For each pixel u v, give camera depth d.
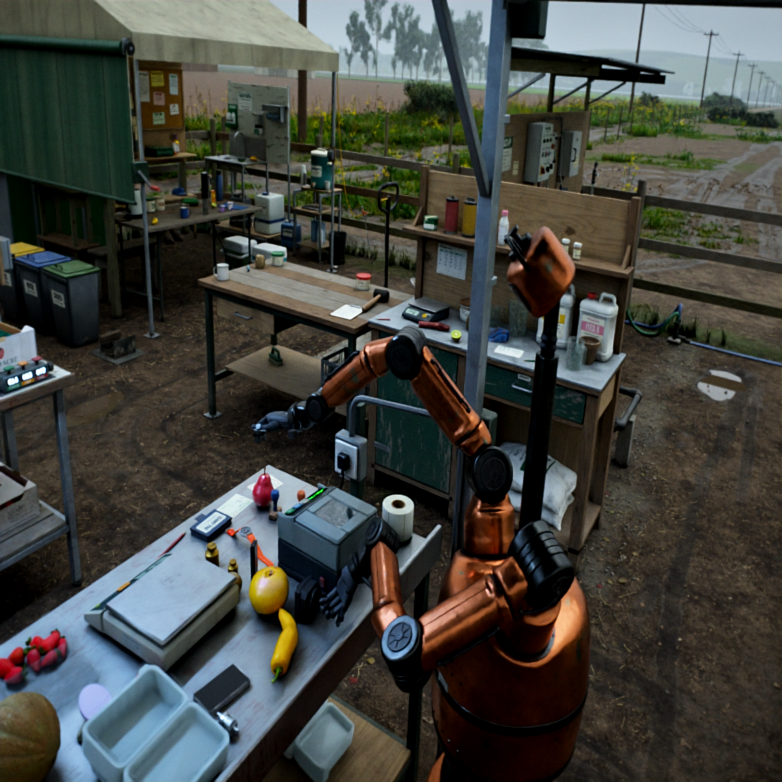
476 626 1.342
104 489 3.986
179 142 9.465
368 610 1.705
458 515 2.035
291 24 7.975
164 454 4.379
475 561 1.636
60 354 5.696
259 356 5.142
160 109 9.078
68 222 7.818
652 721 2.771
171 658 1.557
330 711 2.236
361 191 9.183
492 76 1.712
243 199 9.415
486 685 1.481
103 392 5.117
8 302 6.264
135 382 5.308
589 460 3.372
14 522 3.065
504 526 1.654
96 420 4.725
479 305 1.866
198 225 10.003
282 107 9.257
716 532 3.997
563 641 1.479
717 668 3.049
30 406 4.846
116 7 5.771
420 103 31.086
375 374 1.725
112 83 5.731
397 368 1.679
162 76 9.015
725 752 2.661
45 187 6.885
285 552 1.882
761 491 4.448
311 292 4.527
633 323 7.130
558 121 6.321
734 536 3.973
